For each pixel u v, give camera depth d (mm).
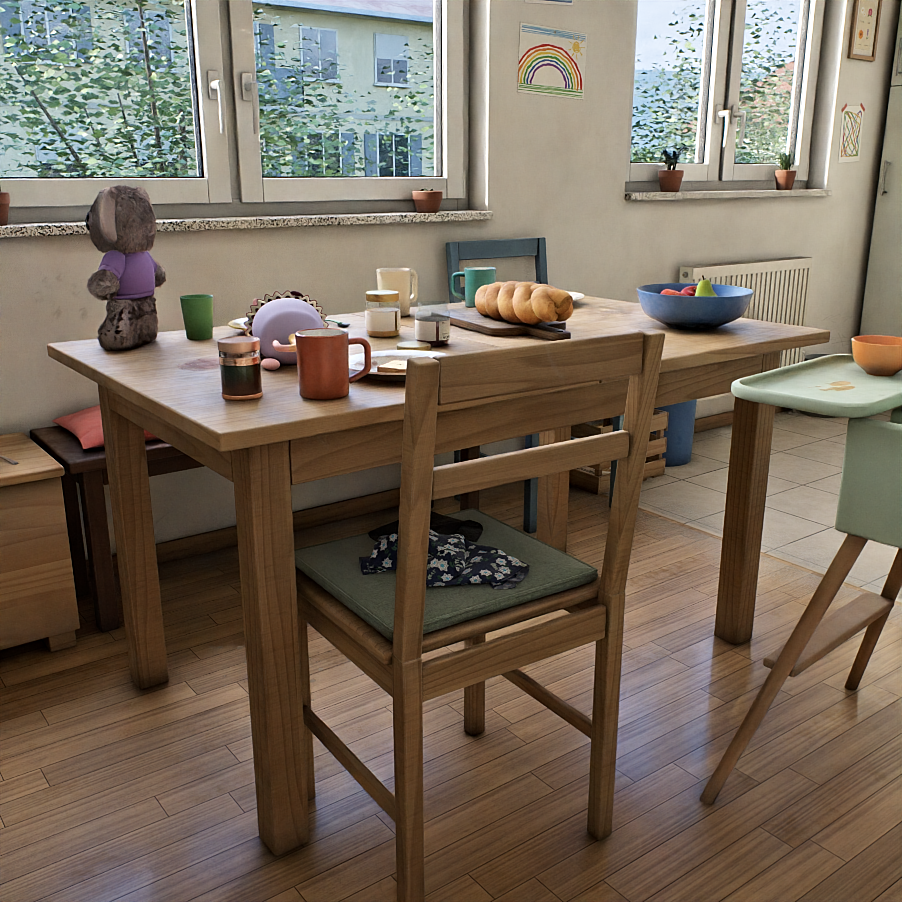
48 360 2379
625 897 1443
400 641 1229
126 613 2002
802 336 1961
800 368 1719
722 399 4105
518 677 1702
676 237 3684
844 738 1849
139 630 1987
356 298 2878
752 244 3980
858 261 4496
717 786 1645
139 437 1890
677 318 1974
